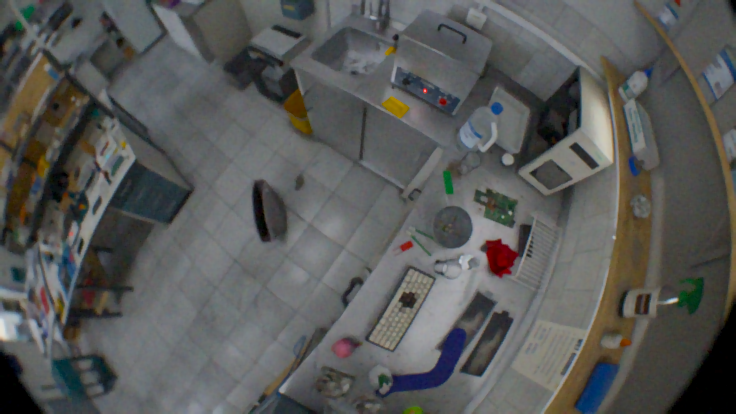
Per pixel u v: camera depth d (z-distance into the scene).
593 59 0.600
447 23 0.823
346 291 1.426
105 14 1.649
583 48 0.607
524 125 0.916
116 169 0.956
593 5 0.445
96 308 0.870
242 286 1.432
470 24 0.901
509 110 0.996
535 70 0.875
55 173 0.720
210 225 1.610
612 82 0.476
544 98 0.948
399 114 0.961
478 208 0.806
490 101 0.955
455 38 0.781
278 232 1.466
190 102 2.117
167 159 1.753
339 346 0.558
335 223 1.654
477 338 0.599
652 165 0.300
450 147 0.910
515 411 0.285
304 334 1.309
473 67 0.717
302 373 0.555
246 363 1.164
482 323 0.621
